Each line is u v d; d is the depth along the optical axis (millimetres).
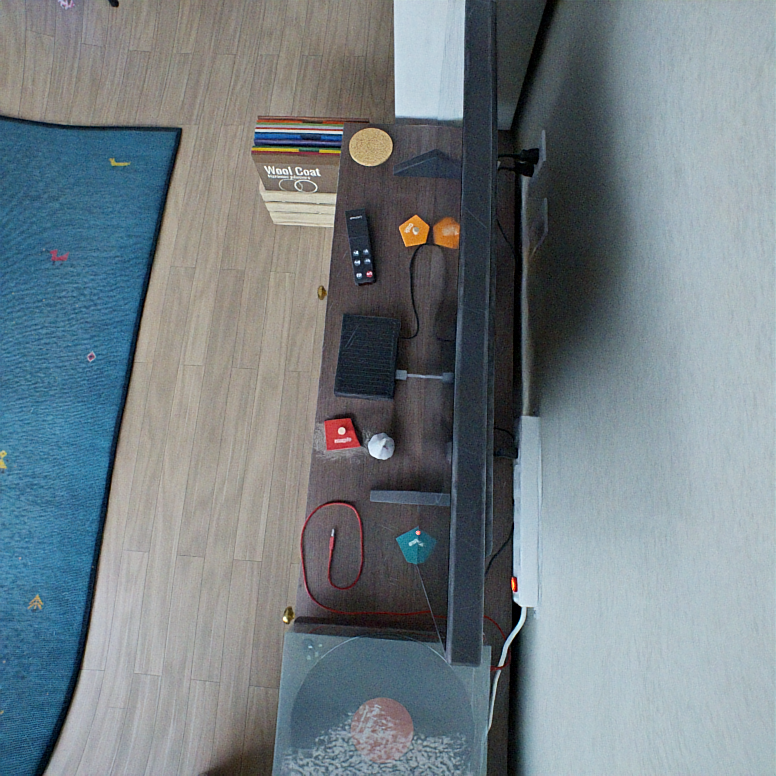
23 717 1319
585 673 588
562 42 835
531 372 944
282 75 1806
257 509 1444
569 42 794
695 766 381
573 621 646
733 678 337
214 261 1632
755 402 328
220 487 1461
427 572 560
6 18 1864
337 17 1869
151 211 1668
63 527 1429
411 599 914
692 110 424
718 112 388
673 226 450
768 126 337
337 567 929
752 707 325
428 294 1054
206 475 1470
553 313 825
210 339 1569
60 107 1792
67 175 1716
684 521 406
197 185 1701
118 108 1788
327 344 1032
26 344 1570
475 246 395
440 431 482
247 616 1377
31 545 1422
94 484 1457
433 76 1062
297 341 1563
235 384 1534
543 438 840
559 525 732
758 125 345
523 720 838
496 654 889
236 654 1354
